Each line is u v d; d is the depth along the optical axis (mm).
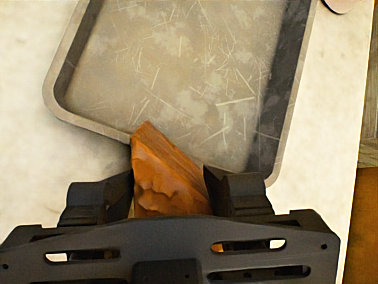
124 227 137
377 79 1098
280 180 411
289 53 396
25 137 314
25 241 148
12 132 310
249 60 410
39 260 140
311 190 426
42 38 329
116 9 356
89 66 339
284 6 437
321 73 455
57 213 316
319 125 443
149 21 368
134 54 357
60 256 313
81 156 330
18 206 305
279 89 388
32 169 313
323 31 465
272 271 165
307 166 428
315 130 439
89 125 287
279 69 402
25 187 309
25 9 326
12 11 322
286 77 385
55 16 336
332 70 463
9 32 319
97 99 338
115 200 198
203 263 144
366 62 489
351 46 482
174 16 380
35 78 323
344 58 474
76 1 345
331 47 467
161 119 360
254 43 415
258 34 419
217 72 391
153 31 368
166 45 372
